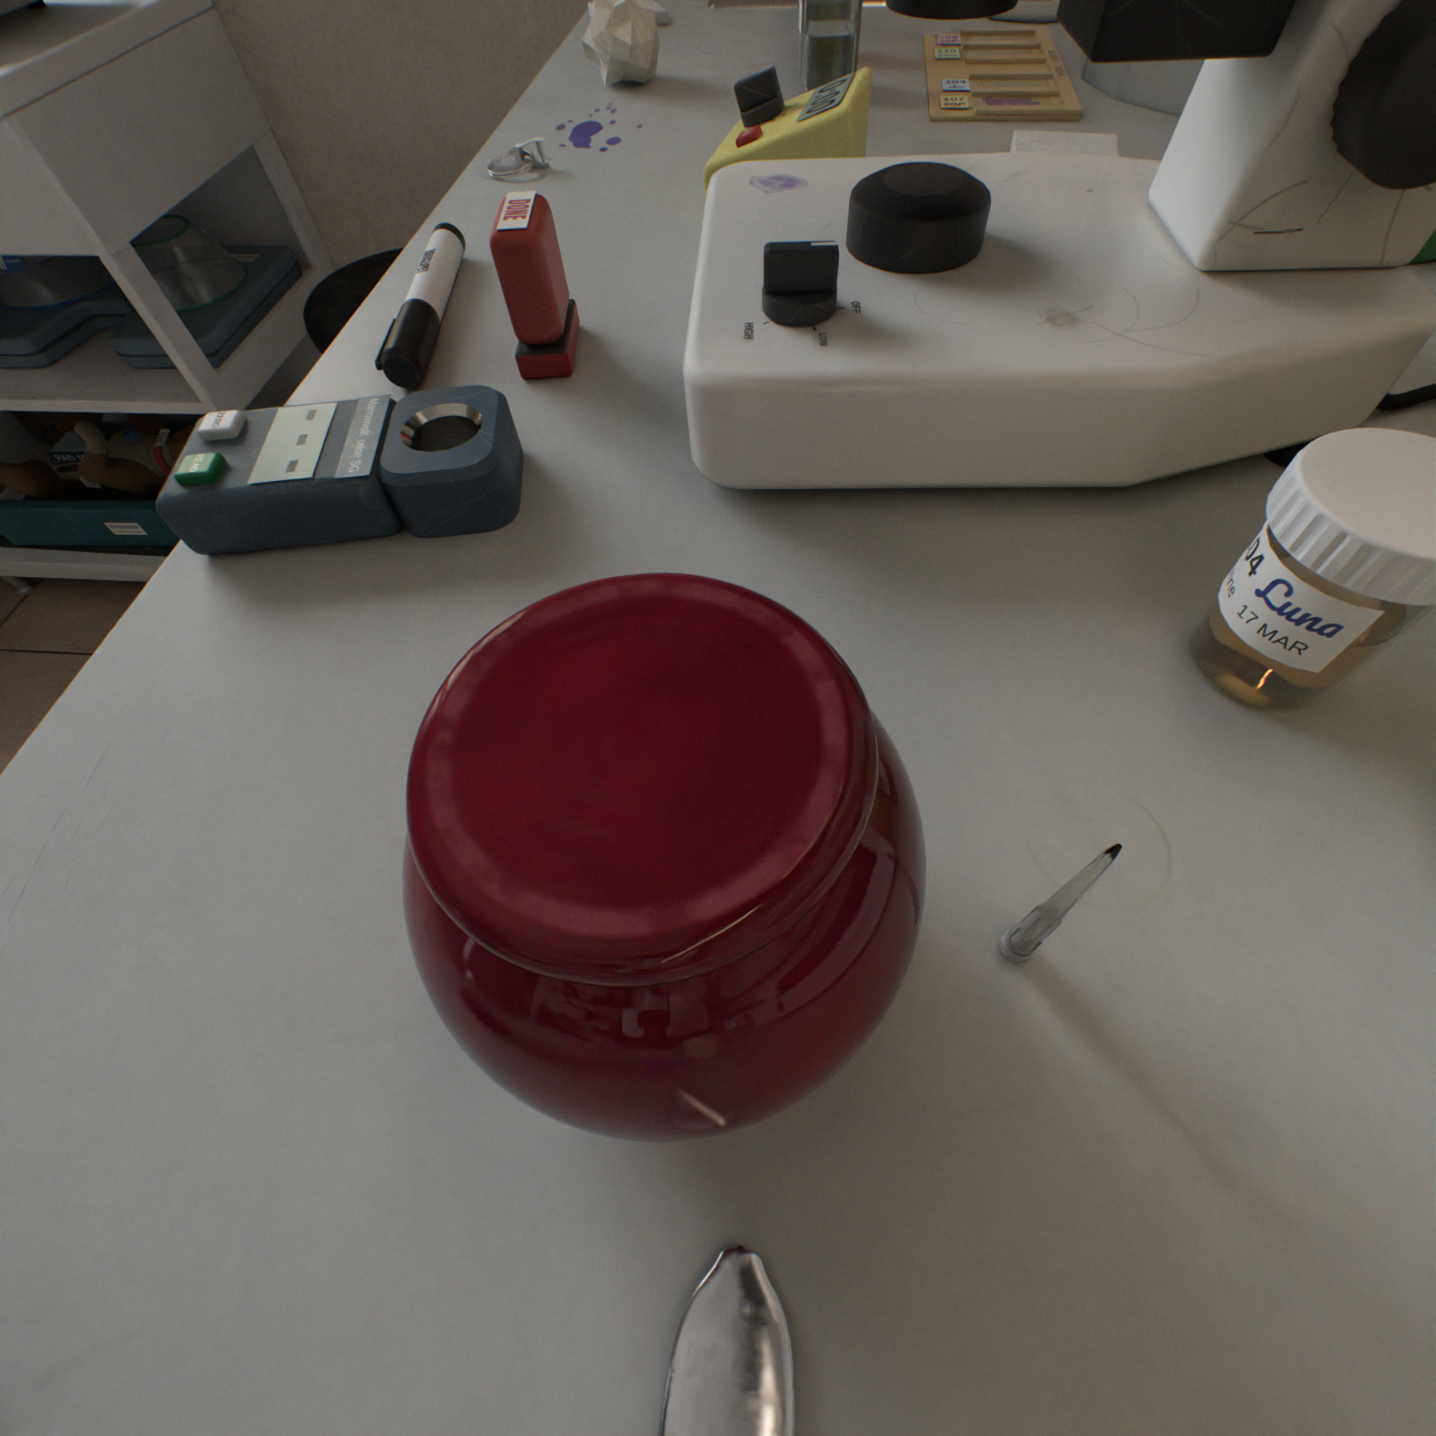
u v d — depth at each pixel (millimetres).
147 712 220
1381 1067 153
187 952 177
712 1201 144
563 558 252
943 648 223
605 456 285
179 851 193
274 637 236
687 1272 138
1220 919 172
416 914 109
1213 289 243
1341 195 226
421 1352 132
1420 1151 144
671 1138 111
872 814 108
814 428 235
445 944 103
